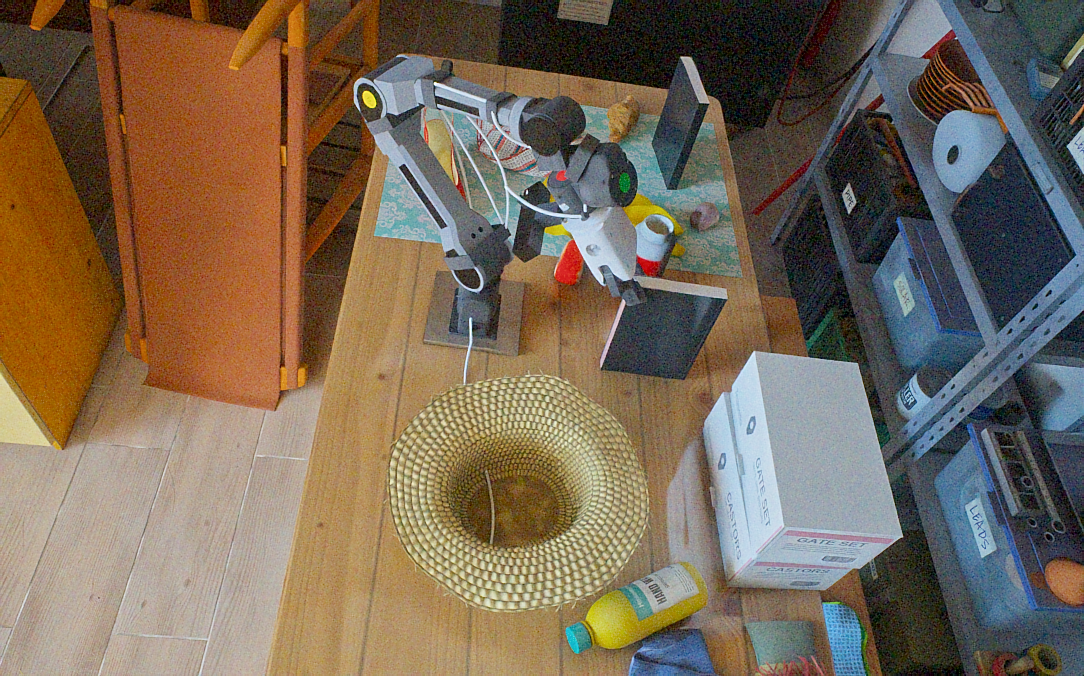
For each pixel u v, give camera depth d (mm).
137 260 1844
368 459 1119
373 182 1452
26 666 1569
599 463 1070
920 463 1736
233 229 1763
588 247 1025
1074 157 1382
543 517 1104
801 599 1093
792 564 1020
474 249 1150
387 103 1037
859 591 1491
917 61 2091
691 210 1540
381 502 1084
